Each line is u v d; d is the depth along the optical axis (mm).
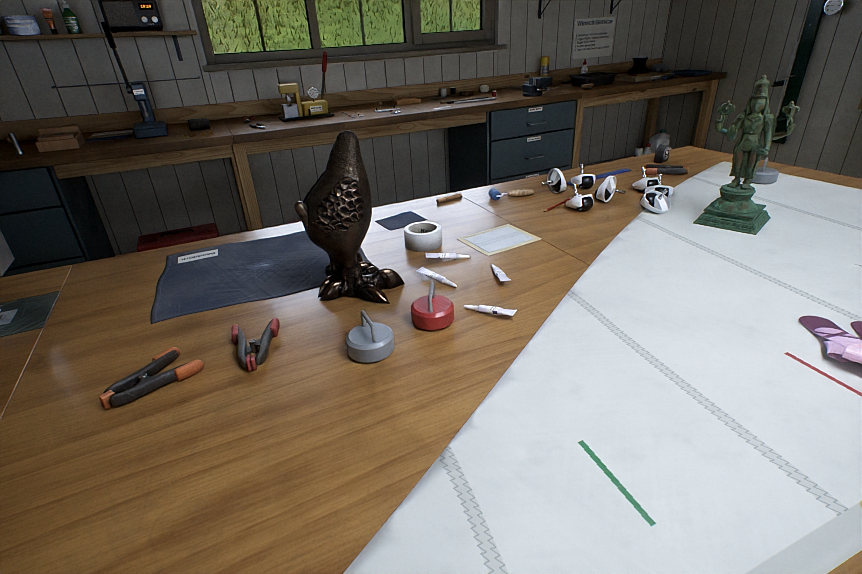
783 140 3558
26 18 2403
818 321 952
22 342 1035
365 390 838
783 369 836
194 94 2940
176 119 2931
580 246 1324
